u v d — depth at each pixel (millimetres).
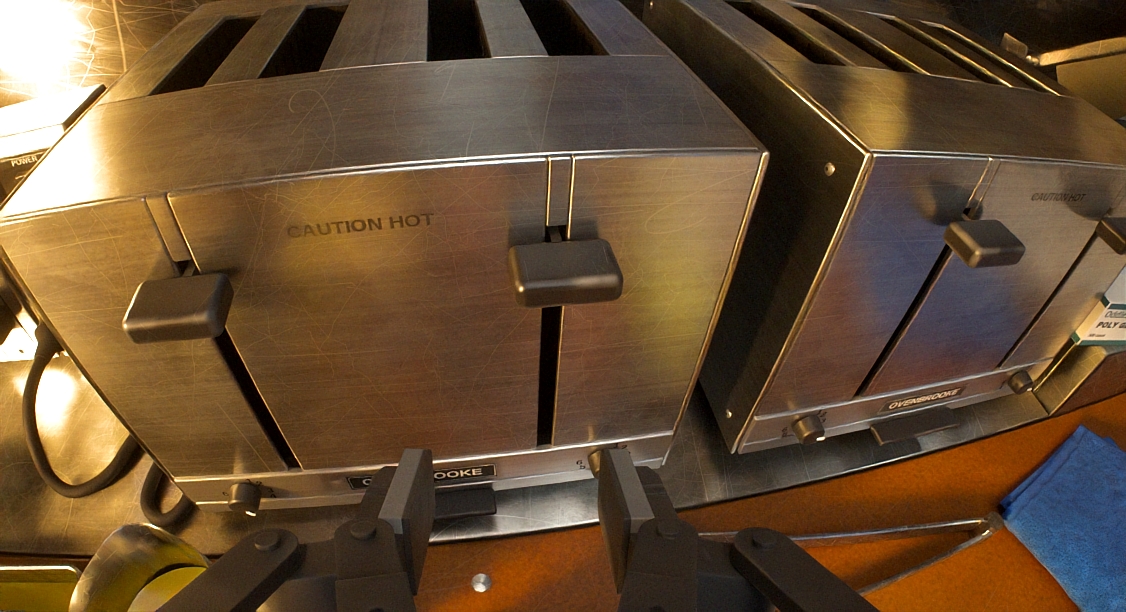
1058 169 238
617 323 262
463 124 213
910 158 220
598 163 201
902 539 347
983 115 267
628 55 277
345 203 194
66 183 184
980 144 237
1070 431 409
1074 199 256
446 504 336
